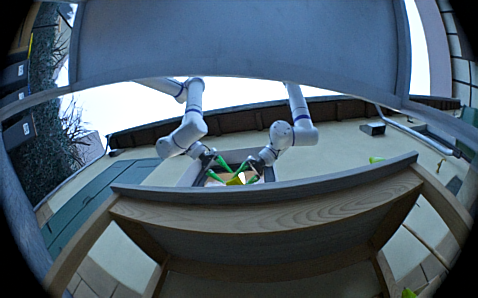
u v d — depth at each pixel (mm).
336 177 332
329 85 252
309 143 678
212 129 2889
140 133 3105
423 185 199
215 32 267
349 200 294
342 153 1461
